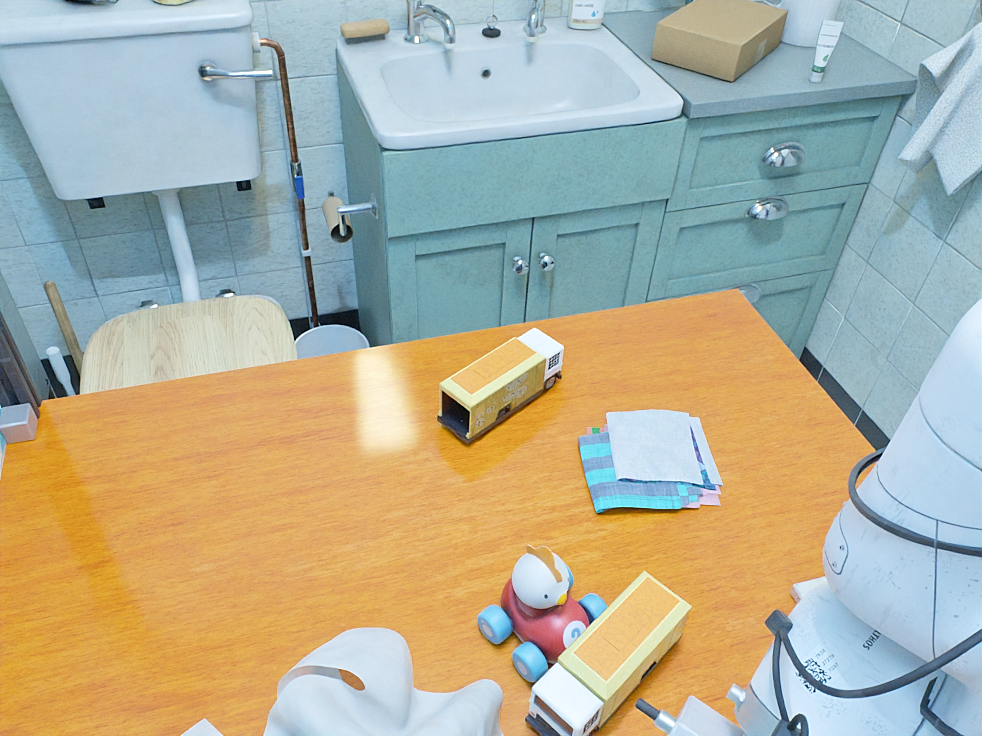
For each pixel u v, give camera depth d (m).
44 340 1.890
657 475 0.823
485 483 0.830
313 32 1.621
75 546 0.757
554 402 0.920
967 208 1.521
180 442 0.856
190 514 0.788
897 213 1.687
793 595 0.741
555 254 1.610
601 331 1.015
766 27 1.546
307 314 2.067
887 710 0.437
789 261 1.820
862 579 0.401
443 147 1.362
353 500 0.808
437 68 1.603
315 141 1.771
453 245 1.512
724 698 0.671
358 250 1.877
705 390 0.943
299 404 0.903
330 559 0.757
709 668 0.690
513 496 0.819
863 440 0.893
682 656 0.698
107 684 0.662
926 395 0.356
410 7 1.565
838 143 1.643
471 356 0.972
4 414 0.839
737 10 1.604
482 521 0.795
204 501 0.800
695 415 0.912
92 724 0.638
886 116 1.624
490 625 0.683
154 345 1.514
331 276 2.013
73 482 0.812
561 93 1.702
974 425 0.329
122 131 1.463
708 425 0.902
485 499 0.815
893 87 1.563
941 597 0.373
